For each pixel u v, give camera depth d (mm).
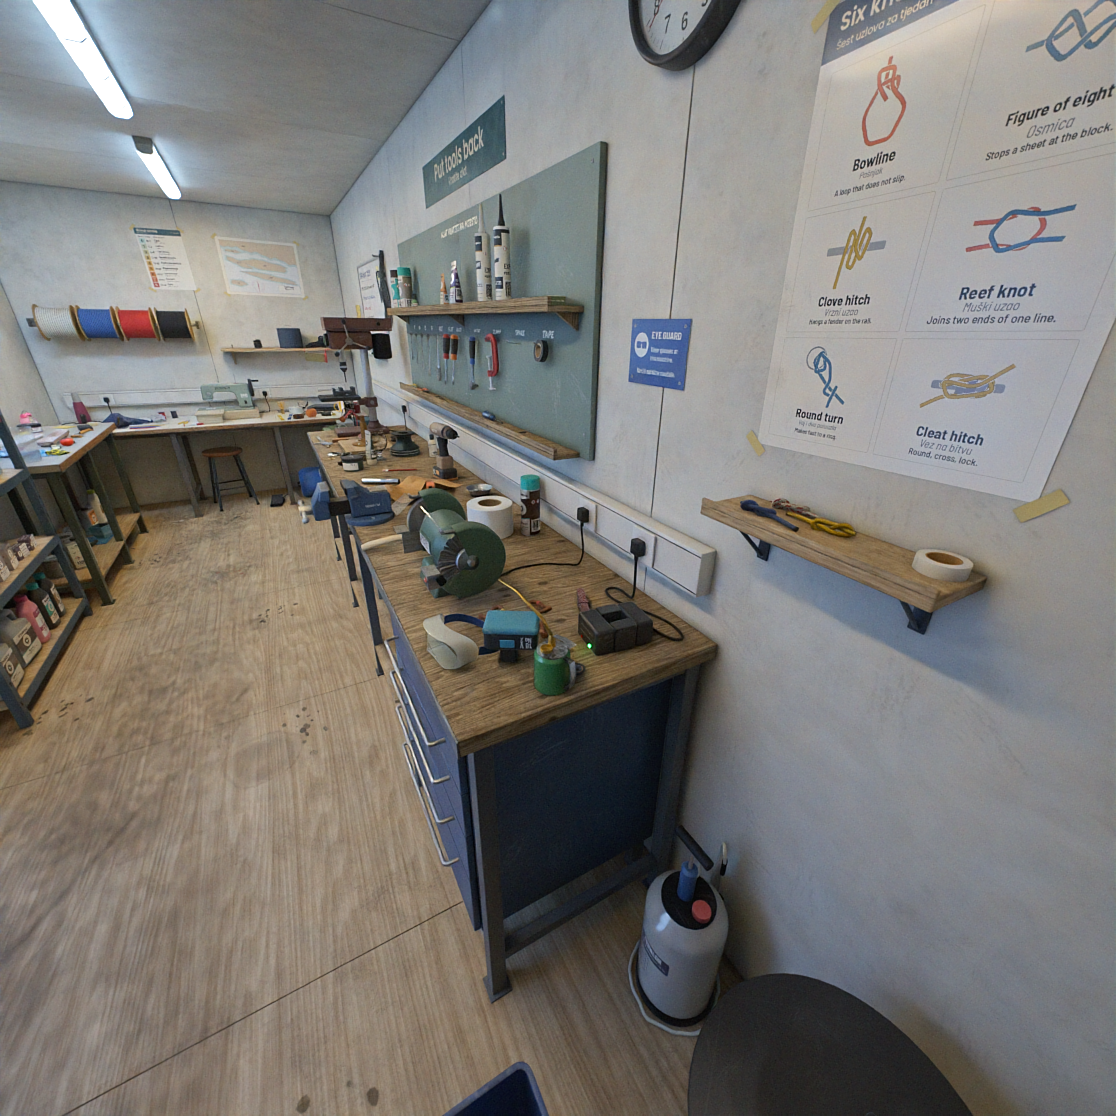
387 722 2138
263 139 2592
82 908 1461
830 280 766
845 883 968
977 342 625
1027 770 671
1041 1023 719
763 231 847
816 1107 714
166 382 4334
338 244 4353
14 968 1329
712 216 931
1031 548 620
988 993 775
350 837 1663
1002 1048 774
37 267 3739
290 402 4833
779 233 823
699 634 1173
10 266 3676
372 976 1314
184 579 3287
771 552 963
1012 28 549
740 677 1104
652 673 1061
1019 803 686
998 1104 797
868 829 899
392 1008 1254
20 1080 1138
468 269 1922
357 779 1872
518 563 1507
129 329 3915
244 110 2237
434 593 1312
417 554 1557
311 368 4812
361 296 3891
